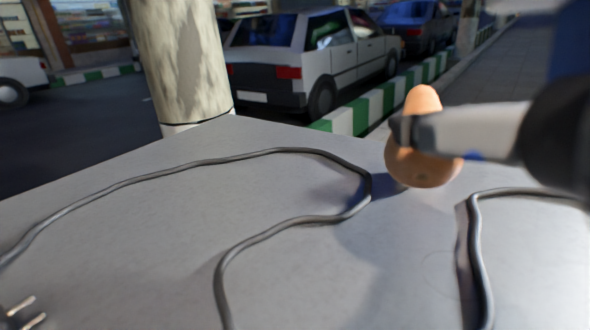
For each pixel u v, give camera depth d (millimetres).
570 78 124
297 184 431
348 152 513
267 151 524
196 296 270
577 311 231
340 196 396
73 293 283
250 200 403
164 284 285
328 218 343
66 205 425
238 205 395
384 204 373
